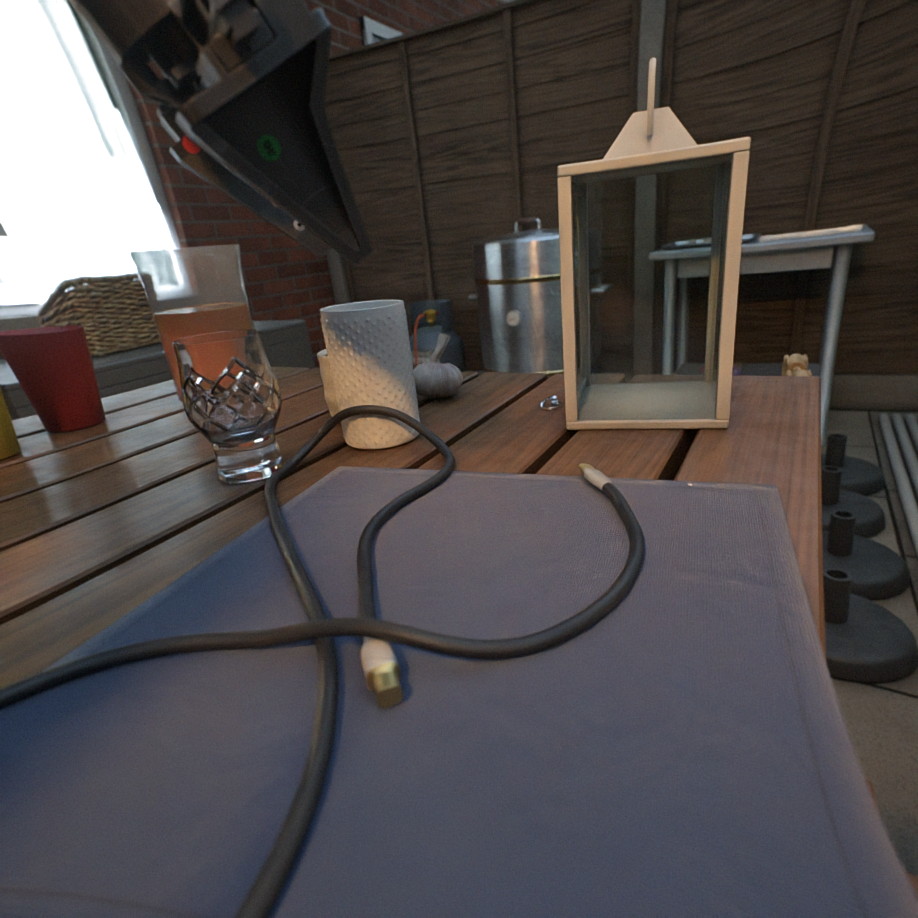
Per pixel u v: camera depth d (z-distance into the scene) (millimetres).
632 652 251
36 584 361
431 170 3237
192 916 176
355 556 349
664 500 380
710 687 230
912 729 1130
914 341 2571
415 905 169
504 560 328
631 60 2646
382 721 229
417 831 187
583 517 368
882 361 2641
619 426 516
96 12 237
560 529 356
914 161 2398
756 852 175
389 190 3392
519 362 2641
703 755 203
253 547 372
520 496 404
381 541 363
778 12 2427
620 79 2705
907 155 2401
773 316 2755
